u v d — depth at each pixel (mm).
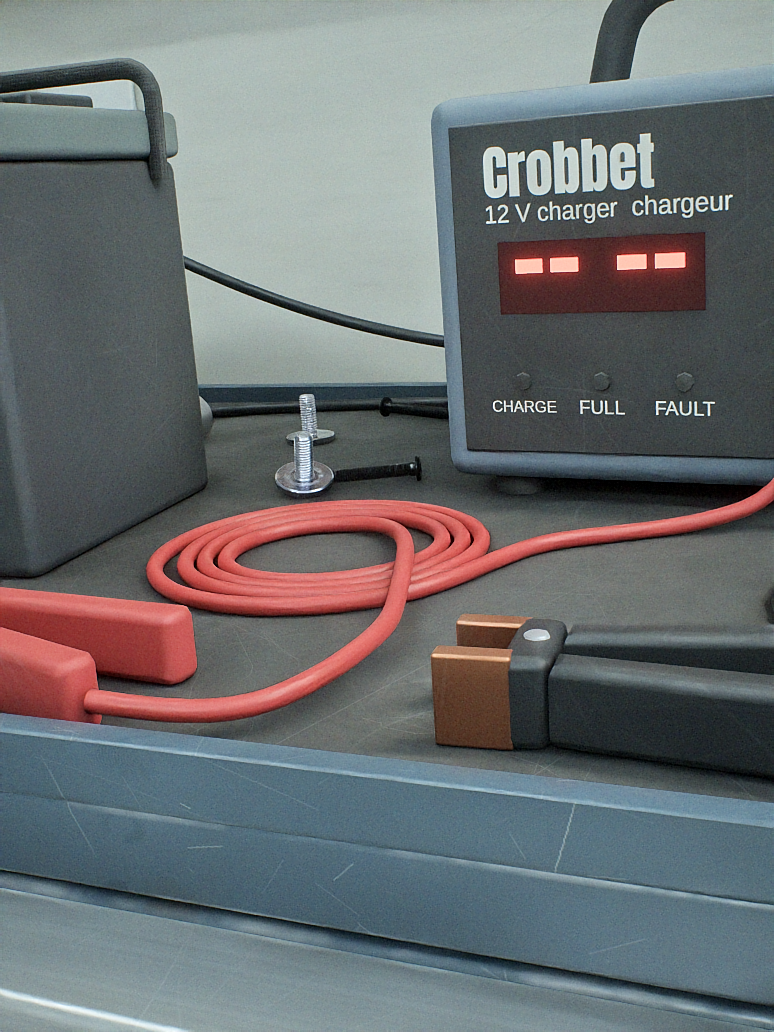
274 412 702
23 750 276
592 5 641
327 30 698
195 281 774
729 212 410
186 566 404
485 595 371
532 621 283
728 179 408
